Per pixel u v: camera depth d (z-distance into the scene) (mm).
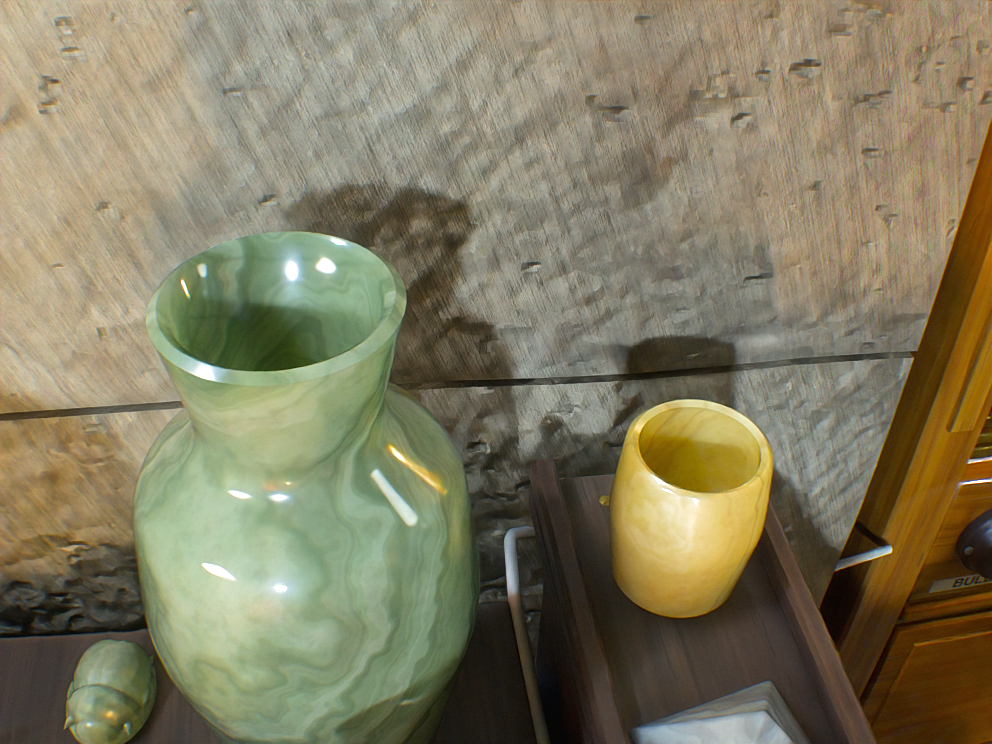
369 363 262
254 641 283
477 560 340
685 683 368
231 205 392
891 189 439
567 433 500
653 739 342
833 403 520
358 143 385
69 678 443
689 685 367
